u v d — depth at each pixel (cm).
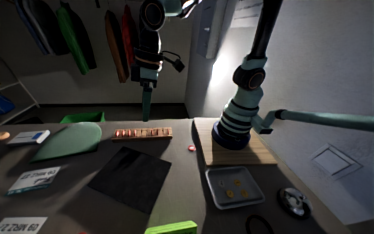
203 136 56.0
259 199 35.6
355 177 31.5
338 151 33.8
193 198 36.0
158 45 24.7
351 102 31.8
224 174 42.6
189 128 62.6
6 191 33.8
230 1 83.2
